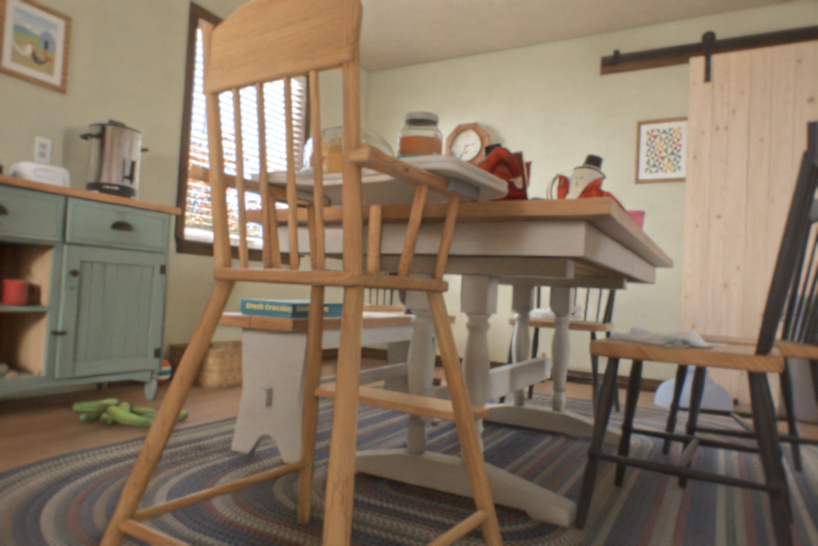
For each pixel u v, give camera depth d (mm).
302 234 1551
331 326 1836
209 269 3464
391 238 1415
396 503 1494
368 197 1206
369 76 4926
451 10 3787
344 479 734
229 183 1022
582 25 3897
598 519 1459
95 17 2795
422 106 4659
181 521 1313
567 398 3273
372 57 4613
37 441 1899
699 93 3603
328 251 1506
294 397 1783
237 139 936
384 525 1350
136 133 2680
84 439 1951
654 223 3769
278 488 1560
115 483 1534
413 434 1617
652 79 3822
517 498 1452
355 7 794
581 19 3816
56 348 2246
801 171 1197
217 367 3021
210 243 3407
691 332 1399
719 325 3483
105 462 1703
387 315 2279
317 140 845
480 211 1230
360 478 1682
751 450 1532
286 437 1790
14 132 2494
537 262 1459
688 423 1767
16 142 2502
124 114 2945
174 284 3246
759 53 3457
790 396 1989
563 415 2329
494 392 1893
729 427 2700
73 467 1647
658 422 2729
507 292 4229
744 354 1248
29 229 2125
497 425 2479
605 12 3708
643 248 1712
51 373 2232
